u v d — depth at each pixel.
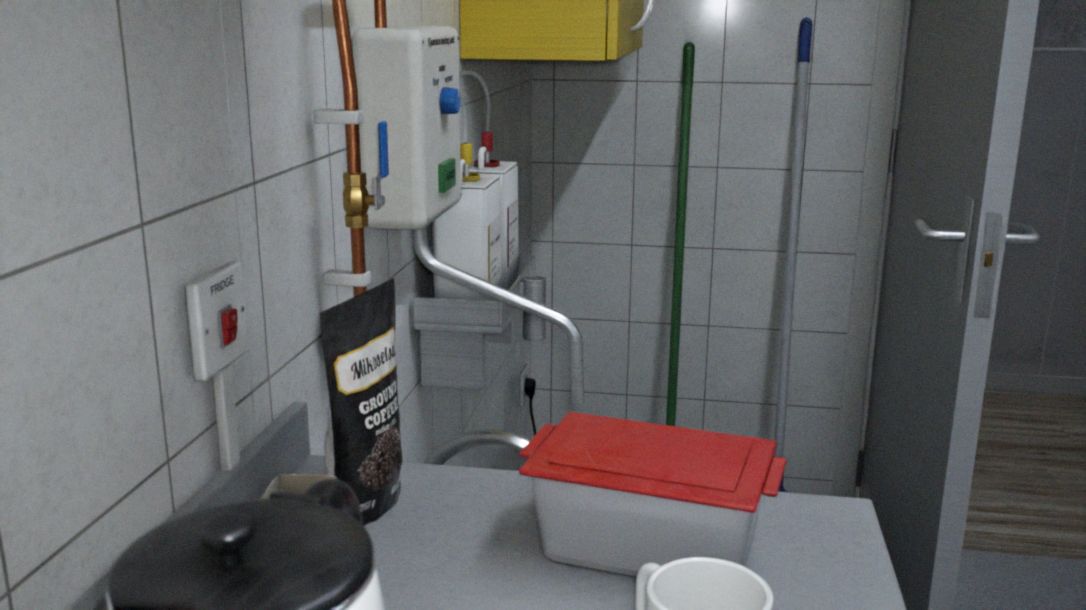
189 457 0.871
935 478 1.671
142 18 0.764
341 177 1.199
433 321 1.502
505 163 1.668
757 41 2.324
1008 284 3.663
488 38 1.711
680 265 2.405
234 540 0.438
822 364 2.513
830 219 2.410
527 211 2.470
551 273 2.566
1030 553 2.639
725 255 2.477
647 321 2.559
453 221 1.473
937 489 1.650
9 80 0.623
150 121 0.783
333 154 1.169
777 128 2.371
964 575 2.534
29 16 0.638
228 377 0.897
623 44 1.790
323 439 1.185
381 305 0.942
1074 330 3.669
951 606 1.656
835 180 2.382
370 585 0.463
